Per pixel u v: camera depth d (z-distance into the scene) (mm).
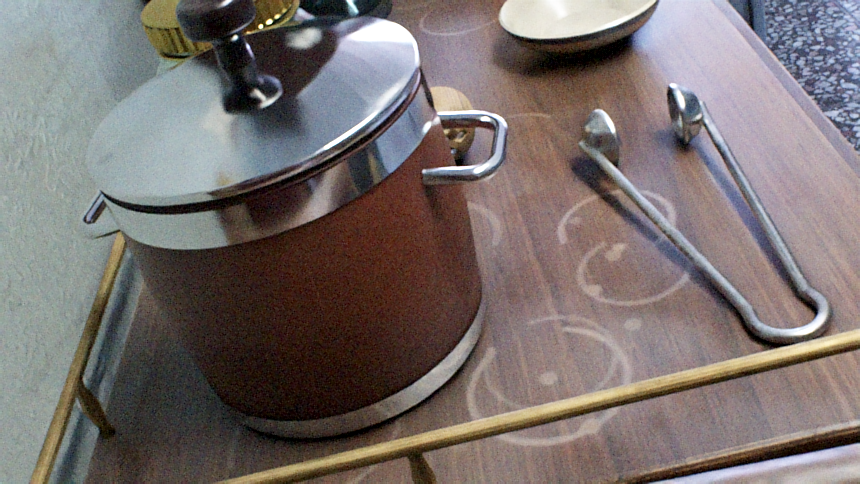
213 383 434
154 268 389
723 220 478
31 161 642
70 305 644
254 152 353
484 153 588
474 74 676
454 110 564
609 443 386
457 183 387
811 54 1912
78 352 462
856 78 1803
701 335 420
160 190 355
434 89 574
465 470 394
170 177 357
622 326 437
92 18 807
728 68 593
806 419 370
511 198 542
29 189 629
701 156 526
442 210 403
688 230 479
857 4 2022
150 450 454
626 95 599
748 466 287
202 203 355
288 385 404
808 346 346
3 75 634
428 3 802
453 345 430
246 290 373
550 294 468
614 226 497
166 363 504
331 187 358
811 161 497
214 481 427
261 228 357
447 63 702
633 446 382
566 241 498
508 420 356
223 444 444
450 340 427
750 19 1004
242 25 376
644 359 417
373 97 367
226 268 369
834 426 365
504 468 390
